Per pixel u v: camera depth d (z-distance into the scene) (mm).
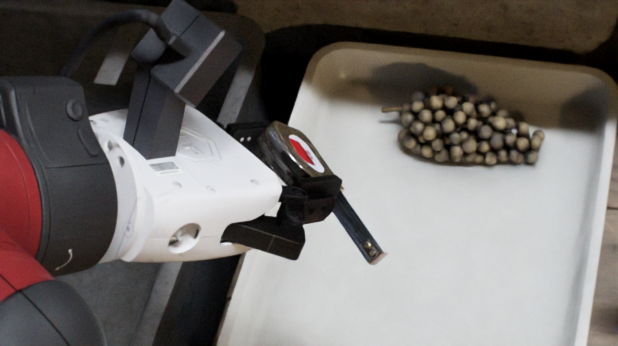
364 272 1180
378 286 1169
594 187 1180
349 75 1319
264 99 1354
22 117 638
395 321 1144
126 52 1309
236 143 760
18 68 1460
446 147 1239
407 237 1196
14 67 1461
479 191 1216
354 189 1238
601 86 1234
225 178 717
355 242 821
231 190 710
